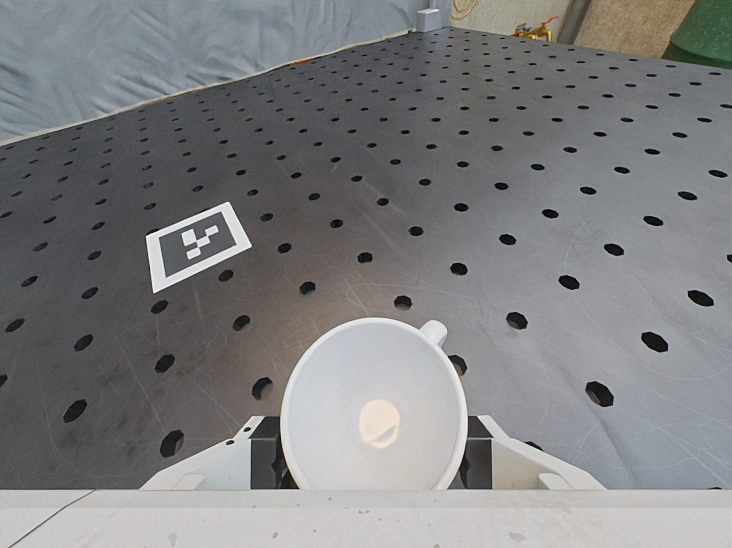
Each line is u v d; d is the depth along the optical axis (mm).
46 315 198
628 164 244
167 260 222
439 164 274
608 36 1320
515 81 394
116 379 161
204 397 149
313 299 184
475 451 84
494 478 82
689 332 146
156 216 265
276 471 85
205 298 194
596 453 118
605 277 173
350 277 193
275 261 210
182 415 144
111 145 389
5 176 357
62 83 425
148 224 258
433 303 173
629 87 344
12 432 147
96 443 140
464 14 1068
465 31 607
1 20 363
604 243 190
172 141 377
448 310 169
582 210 213
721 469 111
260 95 465
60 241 254
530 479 73
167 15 444
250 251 220
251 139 356
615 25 1283
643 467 113
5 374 171
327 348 109
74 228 265
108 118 466
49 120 446
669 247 183
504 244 198
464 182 251
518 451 76
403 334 107
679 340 144
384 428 127
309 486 76
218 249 225
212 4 456
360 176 276
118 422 145
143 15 432
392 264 197
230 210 259
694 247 181
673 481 110
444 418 101
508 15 1178
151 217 264
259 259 213
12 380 167
